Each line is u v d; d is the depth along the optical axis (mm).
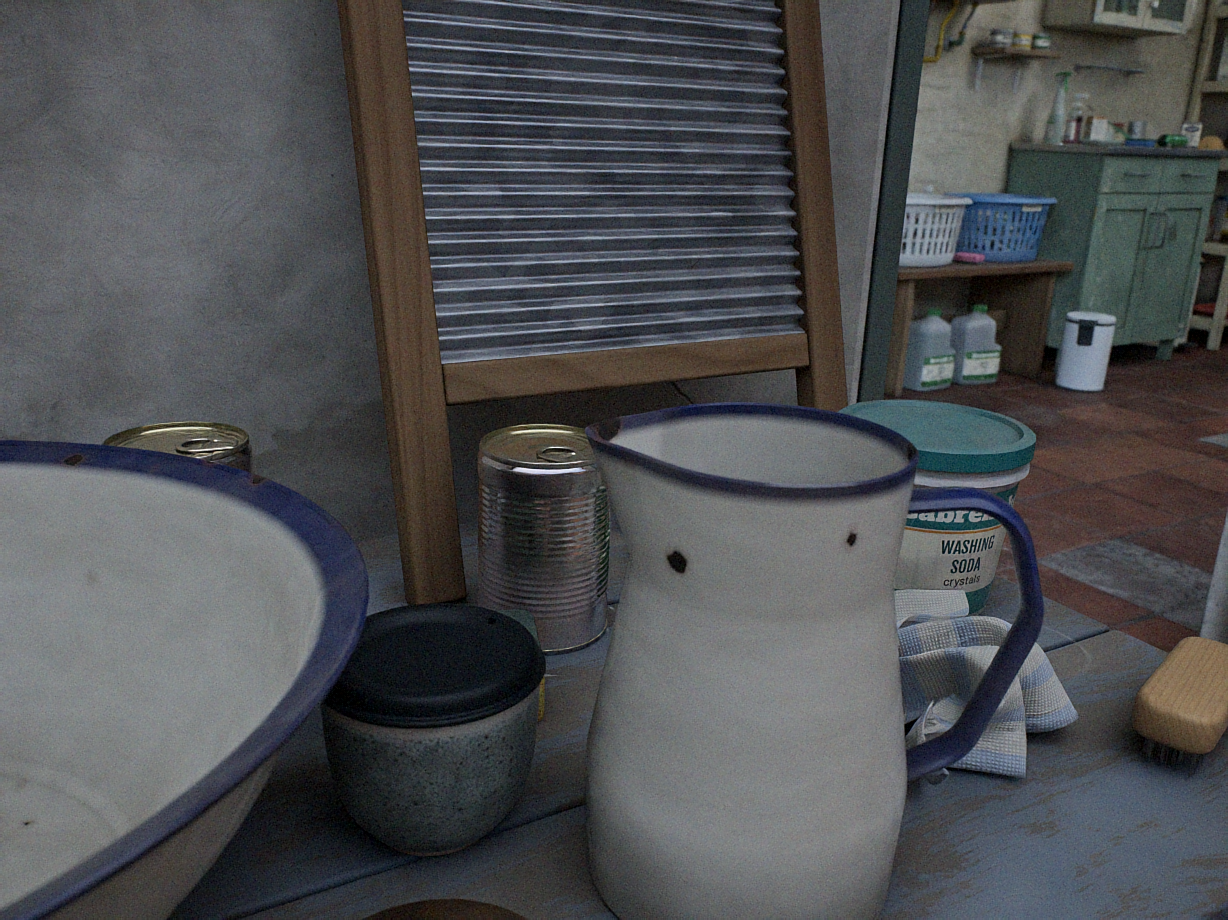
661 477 337
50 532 479
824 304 756
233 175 643
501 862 414
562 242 655
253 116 639
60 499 480
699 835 349
